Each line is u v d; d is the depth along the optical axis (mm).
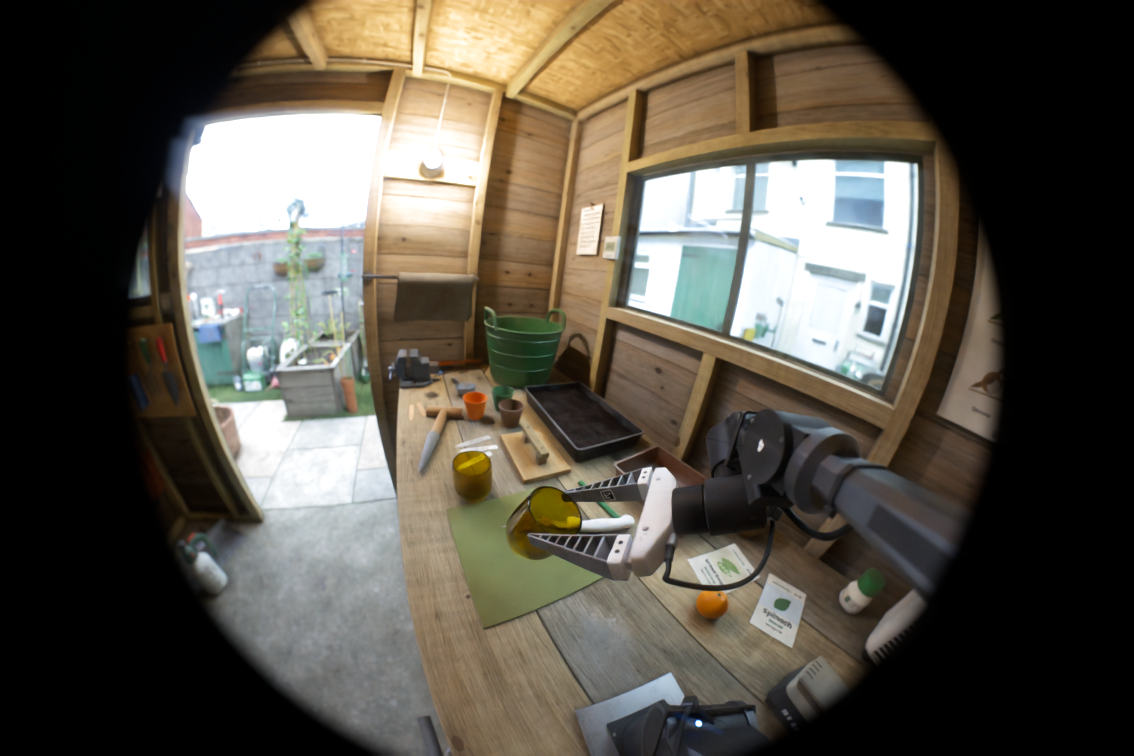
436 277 917
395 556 940
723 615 270
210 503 594
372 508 1155
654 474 283
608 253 882
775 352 501
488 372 1122
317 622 506
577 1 338
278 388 1958
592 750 105
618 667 211
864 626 160
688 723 80
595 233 1008
